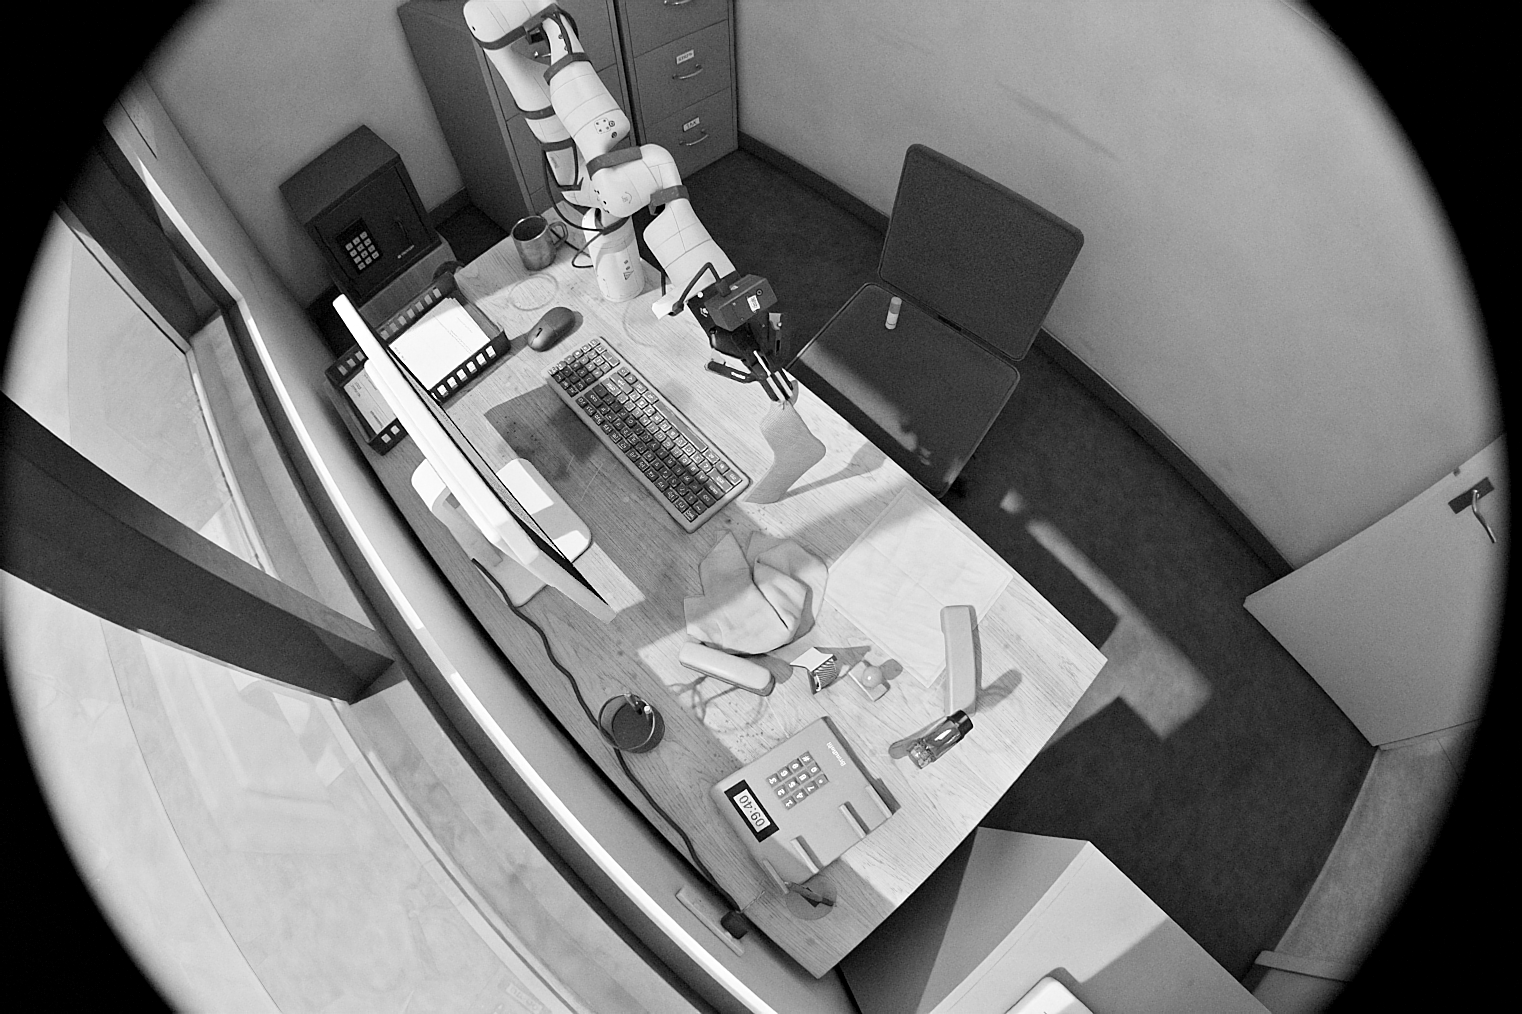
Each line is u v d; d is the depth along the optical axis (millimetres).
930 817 936
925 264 1497
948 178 1269
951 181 1269
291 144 1646
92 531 284
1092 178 1493
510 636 1053
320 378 1451
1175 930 689
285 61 1387
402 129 1967
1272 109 920
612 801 947
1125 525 1887
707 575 1074
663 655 1041
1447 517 917
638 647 1046
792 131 2267
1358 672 1445
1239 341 1446
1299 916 1344
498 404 1221
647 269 1339
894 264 1565
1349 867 1377
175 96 1143
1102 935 701
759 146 2462
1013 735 979
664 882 775
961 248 1395
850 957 1117
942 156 1252
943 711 999
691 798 956
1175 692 1682
